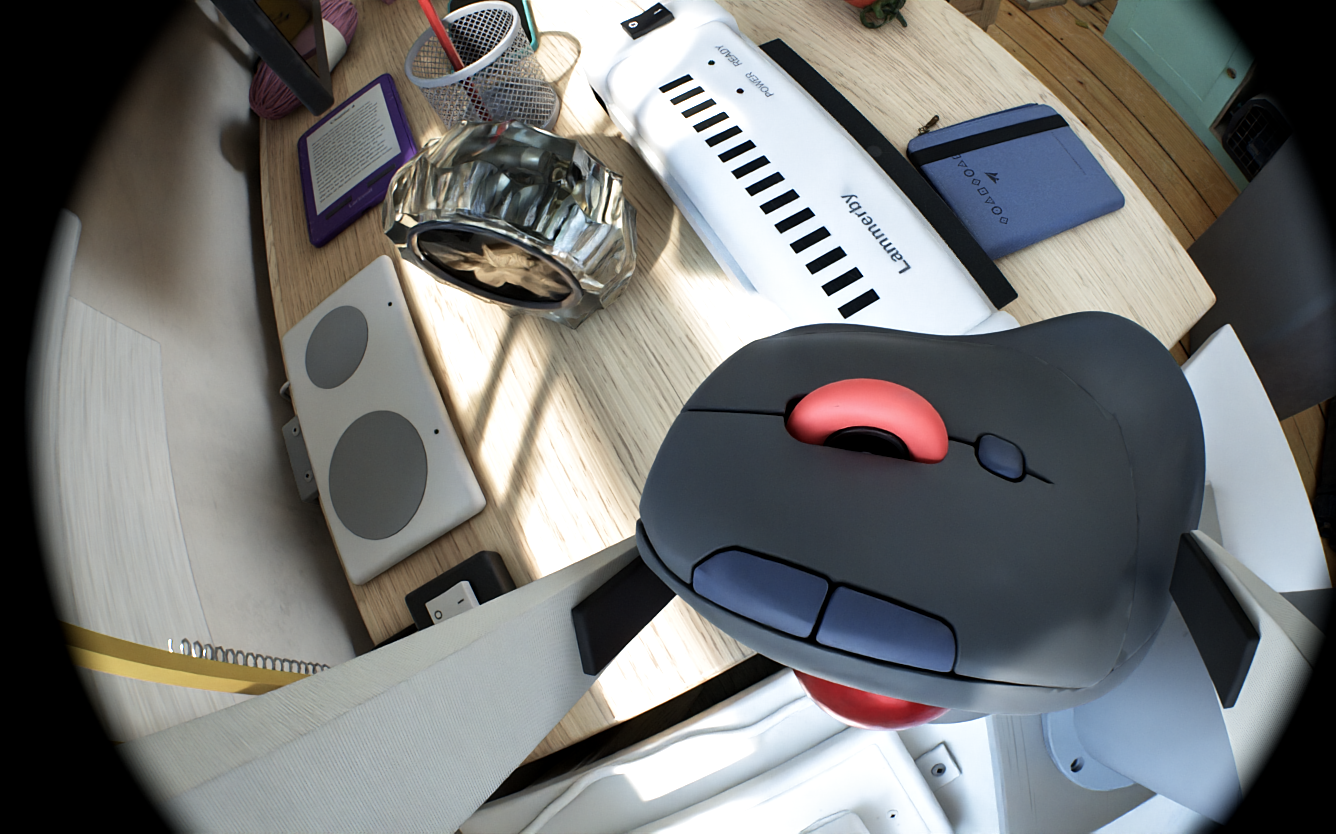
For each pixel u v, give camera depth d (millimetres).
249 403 364
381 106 431
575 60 418
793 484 69
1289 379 740
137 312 257
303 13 262
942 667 58
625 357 351
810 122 299
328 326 371
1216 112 976
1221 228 846
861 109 374
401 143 412
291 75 235
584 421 345
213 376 329
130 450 204
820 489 68
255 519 315
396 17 485
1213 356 286
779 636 62
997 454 74
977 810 250
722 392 80
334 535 335
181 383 288
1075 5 1274
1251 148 984
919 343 98
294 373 368
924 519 67
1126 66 1198
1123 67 1198
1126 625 63
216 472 294
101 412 187
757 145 299
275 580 305
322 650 312
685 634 310
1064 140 340
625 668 309
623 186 380
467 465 338
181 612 196
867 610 60
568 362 355
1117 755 186
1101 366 94
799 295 277
